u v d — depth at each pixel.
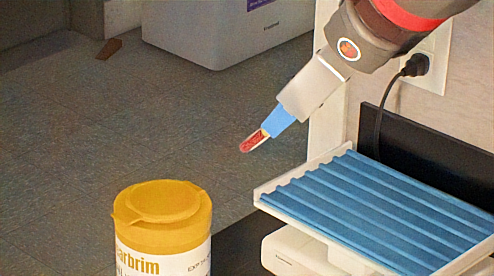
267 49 4.416
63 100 4.078
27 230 3.414
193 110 4.039
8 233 3.399
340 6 1.114
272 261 1.659
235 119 3.993
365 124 1.944
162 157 3.773
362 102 1.937
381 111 1.797
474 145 1.832
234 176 3.687
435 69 1.824
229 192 3.609
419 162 1.897
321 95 1.153
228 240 1.760
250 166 3.739
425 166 1.891
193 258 1.529
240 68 4.314
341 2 1.112
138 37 4.515
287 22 4.446
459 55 1.793
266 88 4.187
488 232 1.576
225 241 1.757
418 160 1.897
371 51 1.074
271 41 4.415
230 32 4.228
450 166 1.858
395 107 1.909
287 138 3.893
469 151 1.824
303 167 1.689
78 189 3.604
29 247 3.343
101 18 4.442
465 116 1.824
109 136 3.878
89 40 4.482
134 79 4.222
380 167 1.710
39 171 3.686
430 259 1.529
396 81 1.890
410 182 1.680
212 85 4.197
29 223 3.444
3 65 4.280
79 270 3.257
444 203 1.642
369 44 1.067
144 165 3.730
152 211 1.511
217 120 3.984
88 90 4.144
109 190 3.603
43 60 4.332
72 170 3.695
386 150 1.934
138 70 4.282
